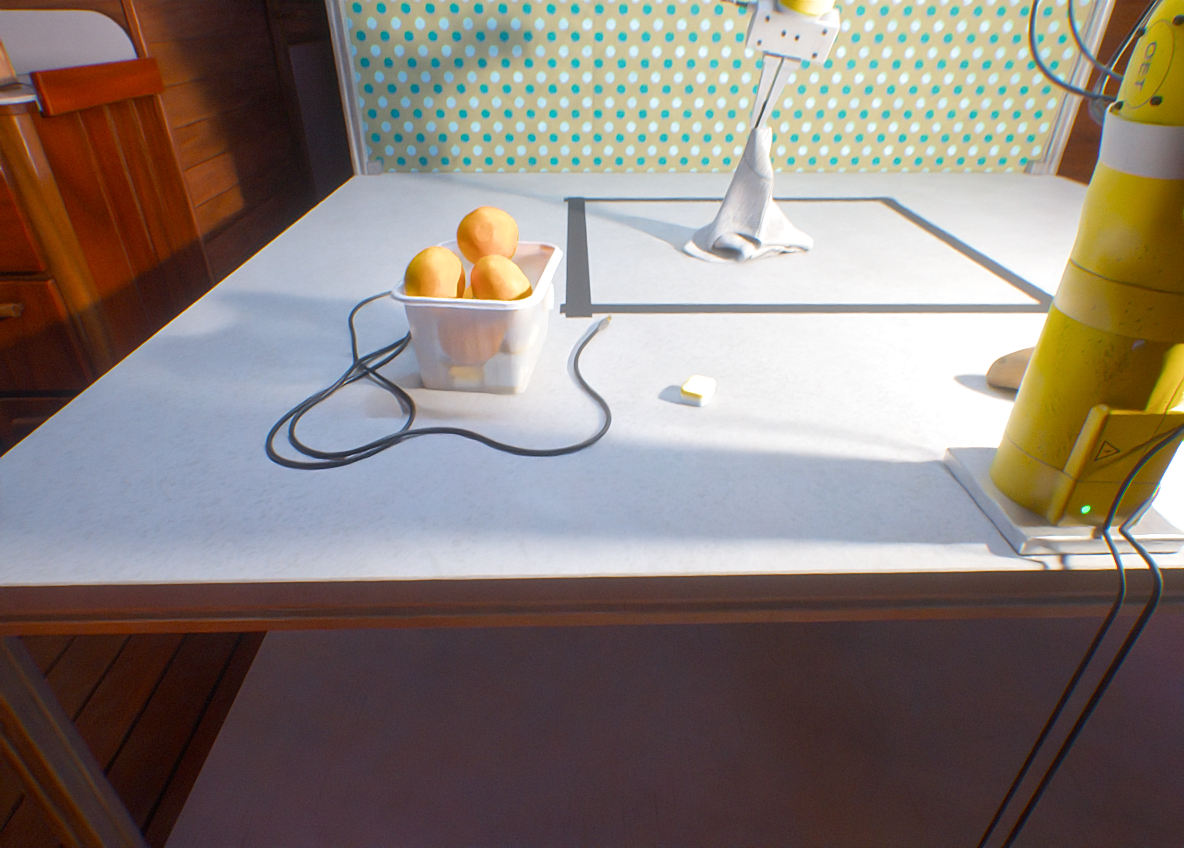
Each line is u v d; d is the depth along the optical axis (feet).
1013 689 3.185
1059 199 4.504
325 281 3.099
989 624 3.520
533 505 1.717
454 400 2.171
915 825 2.653
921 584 1.551
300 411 2.077
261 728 2.993
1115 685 3.207
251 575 1.502
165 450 1.920
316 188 8.328
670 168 5.157
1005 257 3.448
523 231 3.801
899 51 4.792
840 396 2.206
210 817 2.664
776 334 2.622
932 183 4.895
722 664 3.297
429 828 2.633
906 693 3.163
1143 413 1.421
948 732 2.994
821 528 1.647
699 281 3.123
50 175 3.917
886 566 1.536
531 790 2.763
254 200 6.536
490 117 4.939
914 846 2.586
